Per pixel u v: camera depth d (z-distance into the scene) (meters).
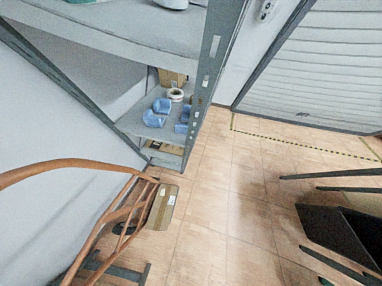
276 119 2.053
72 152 0.444
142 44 0.181
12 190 0.360
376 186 1.494
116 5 0.254
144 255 0.906
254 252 0.989
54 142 0.385
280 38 1.186
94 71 0.417
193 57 0.175
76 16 0.185
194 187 1.205
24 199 0.392
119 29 0.189
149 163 1.164
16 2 0.190
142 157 0.963
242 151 1.568
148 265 0.866
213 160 1.428
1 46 0.271
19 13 0.201
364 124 1.829
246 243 1.010
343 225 0.915
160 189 0.949
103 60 0.435
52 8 0.183
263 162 1.500
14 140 0.318
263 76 1.487
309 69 1.355
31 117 0.325
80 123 0.428
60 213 0.522
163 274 0.873
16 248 0.452
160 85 0.769
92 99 0.437
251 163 1.468
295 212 1.198
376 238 0.981
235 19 0.135
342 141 1.903
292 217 1.168
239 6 0.129
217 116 1.970
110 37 0.185
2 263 0.444
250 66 1.464
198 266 0.908
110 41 0.190
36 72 0.310
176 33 0.222
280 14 1.122
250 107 1.938
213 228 1.031
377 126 1.827
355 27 1.104
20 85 0.297
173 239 0.963
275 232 1.081
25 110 0.314
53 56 0.327
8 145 0.315
